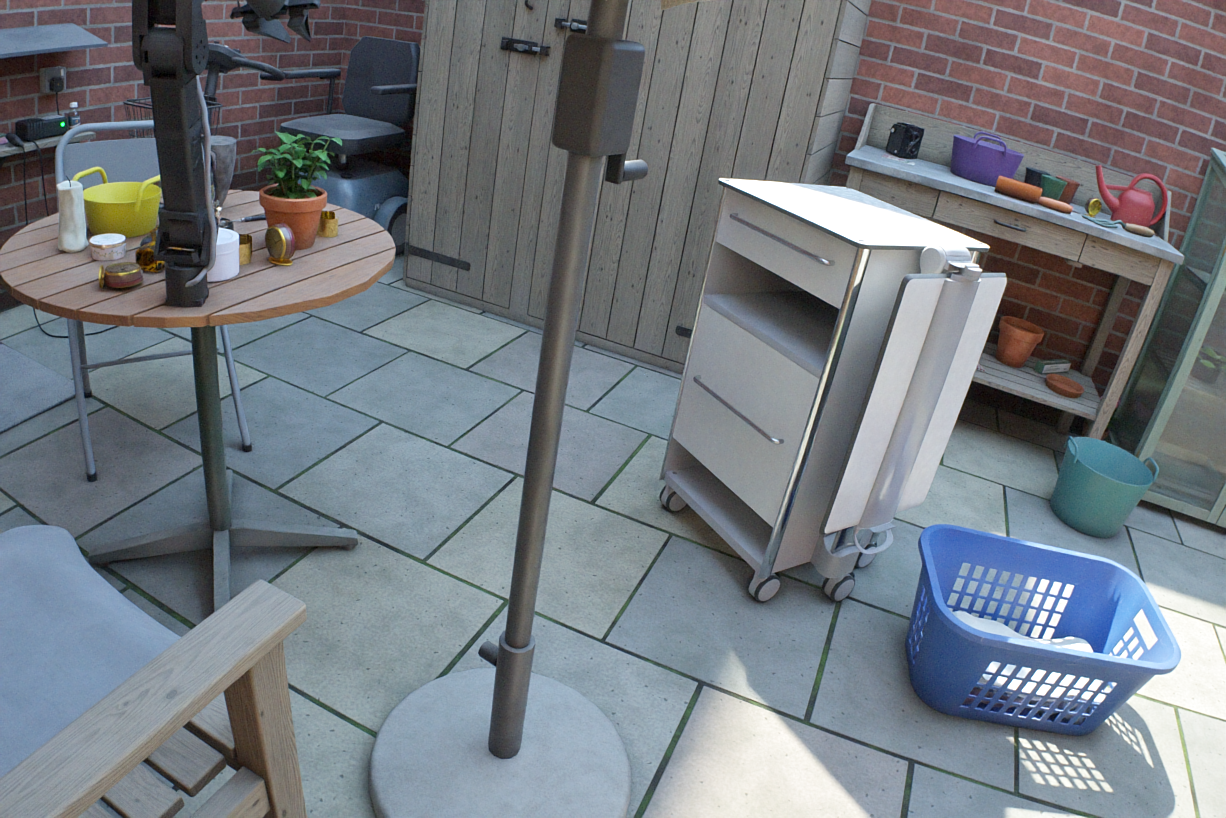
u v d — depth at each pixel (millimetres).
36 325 2400
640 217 2743
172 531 1570
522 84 2726
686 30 2449
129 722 570
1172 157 2545
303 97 3574
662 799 1301
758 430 1694
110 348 2355
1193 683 1727
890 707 1574
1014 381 2686
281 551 1696
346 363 2547
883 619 1833
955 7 2668
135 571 1535
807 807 1323
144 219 1288
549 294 893
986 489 2495
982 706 1598
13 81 2192
